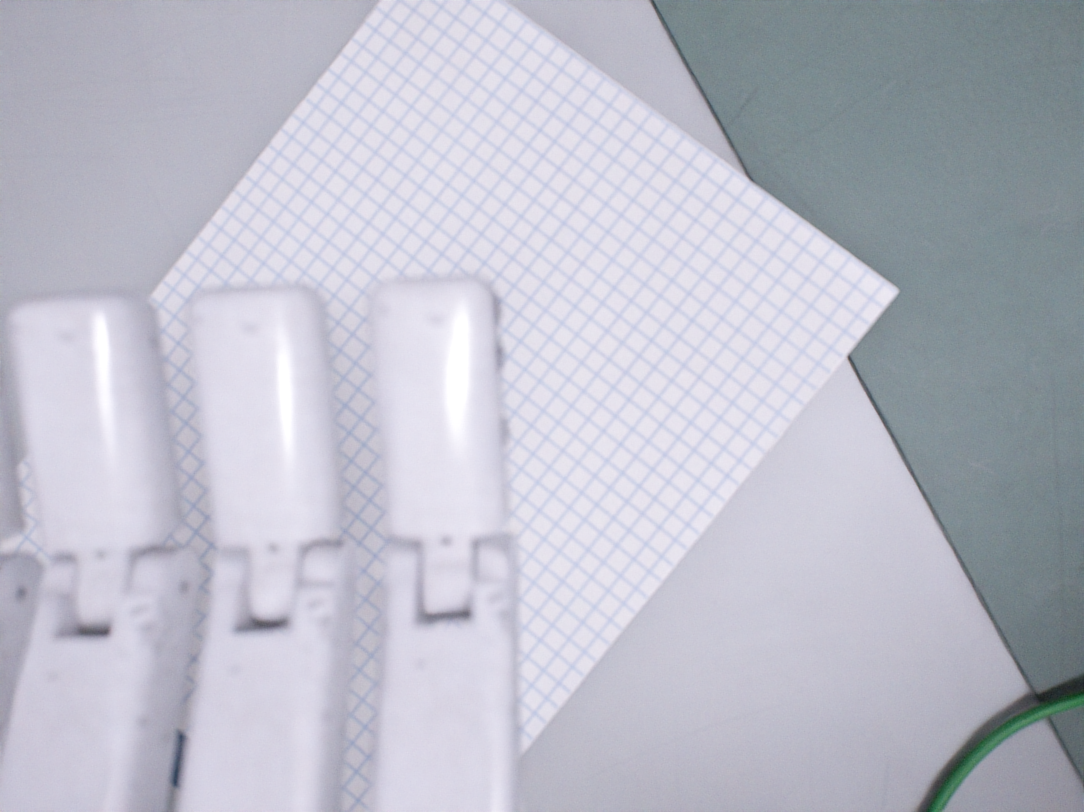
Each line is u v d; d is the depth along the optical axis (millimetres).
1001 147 206
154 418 96
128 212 226
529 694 204
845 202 209
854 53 210
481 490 92
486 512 93
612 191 207
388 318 89
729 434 202
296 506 93
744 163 211
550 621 204
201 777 85
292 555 96
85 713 88
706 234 204
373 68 213
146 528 95
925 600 205
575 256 207
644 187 206
